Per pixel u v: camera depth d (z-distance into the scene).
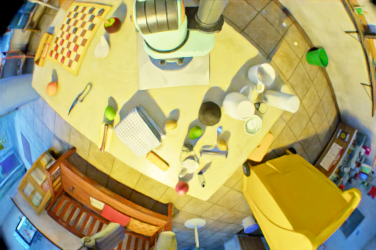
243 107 0.390
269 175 1.223
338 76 0.916
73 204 1.074
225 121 0.547
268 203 1.013
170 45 0.226
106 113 0.427
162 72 0.431
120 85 0.435
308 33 0.831
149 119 0.480
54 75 0.326
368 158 0.964
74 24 0.240
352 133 1.181
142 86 0.441
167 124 0.482
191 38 0.246
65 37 0.254
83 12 0.225
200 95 0.492
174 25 0.145
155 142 0.470
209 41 0.253
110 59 0.382
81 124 0.466
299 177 1.053
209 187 0.692
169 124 0.480
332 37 0.550
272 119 0.567
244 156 0.633
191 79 0.454
